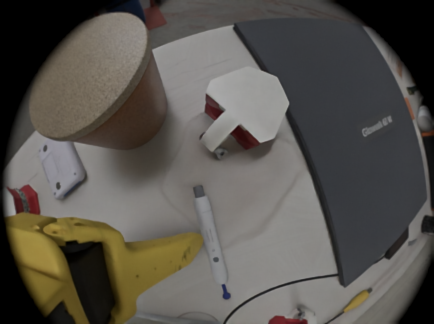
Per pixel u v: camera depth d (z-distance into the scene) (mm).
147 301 224
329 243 246
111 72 81
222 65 212
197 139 217
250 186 227
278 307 245
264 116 162
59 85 76
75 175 187
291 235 237
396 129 231
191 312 232
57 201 201
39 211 192
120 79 82
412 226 276
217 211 225
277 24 198
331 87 212
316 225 240
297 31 201
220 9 861
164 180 216
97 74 80
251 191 227
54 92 76
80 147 200
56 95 77
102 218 211
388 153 230
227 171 223
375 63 220
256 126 162
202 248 226
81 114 81
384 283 276
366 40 216
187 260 96
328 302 257
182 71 208
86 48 76
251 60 215
